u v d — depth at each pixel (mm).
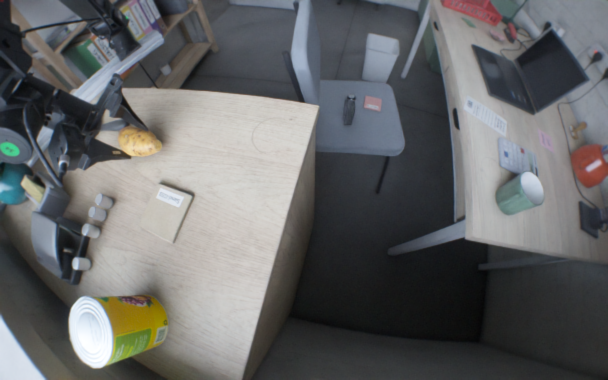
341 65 1651
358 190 1240
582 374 283
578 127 494
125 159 304
